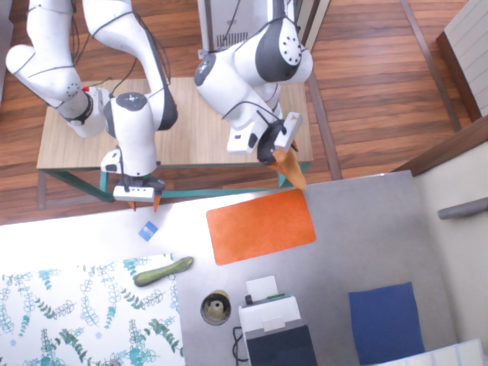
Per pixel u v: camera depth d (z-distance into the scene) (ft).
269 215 2.854
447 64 6.969
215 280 2.683
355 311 2.613
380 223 2.861
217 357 2.495
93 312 2.569
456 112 6.598
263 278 2.636
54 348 2.467
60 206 5.789
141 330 2.538
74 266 2.681
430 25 7.347
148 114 2.064
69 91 2.648
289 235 2.802
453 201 2.613
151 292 2.634
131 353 2.480
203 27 6.006
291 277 2.703
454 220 2.626
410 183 2.986
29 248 2.722
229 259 2.729
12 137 6.204
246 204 2.881
